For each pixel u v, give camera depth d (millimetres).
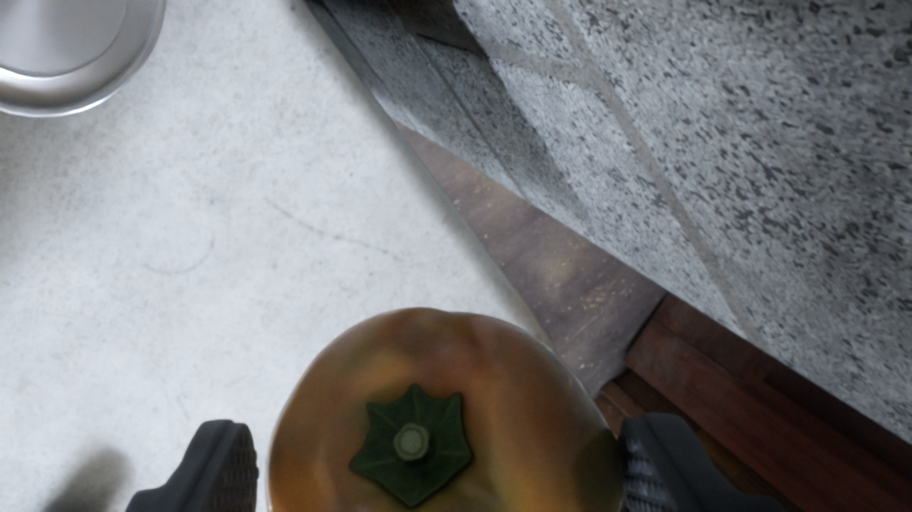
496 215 1373
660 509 131
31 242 357
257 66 351
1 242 355
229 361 392
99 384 384
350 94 364
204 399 396
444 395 169
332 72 360
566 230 1407
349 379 180
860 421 1097
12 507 395
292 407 187
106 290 370
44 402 381
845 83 197
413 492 159
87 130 347
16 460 388
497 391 156
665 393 1381
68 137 346
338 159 371
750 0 206
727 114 256
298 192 372
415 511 154
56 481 395
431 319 180
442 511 150
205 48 345
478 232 1377
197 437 168
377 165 375
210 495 146
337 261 386
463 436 160
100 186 355
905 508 1002
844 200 233
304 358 399
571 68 345
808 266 281
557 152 444
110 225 361
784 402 1197
